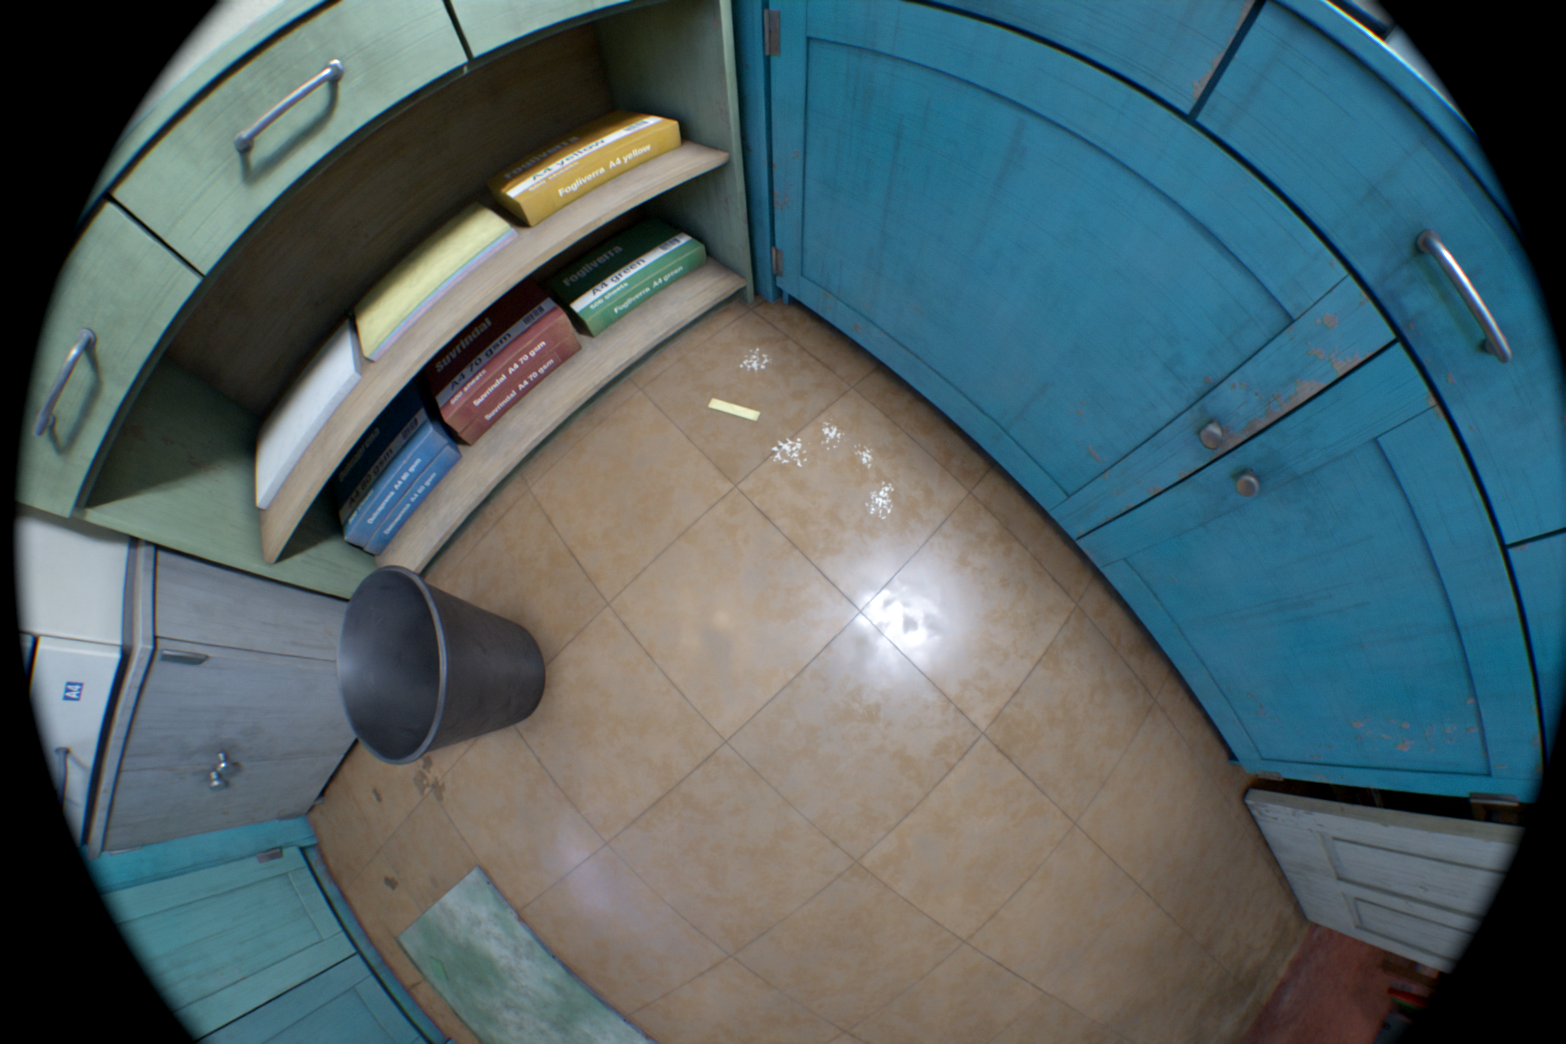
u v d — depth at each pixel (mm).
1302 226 127
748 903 550
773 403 805
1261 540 336
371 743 339
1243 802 553
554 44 371
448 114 353
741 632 685
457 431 644
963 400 671
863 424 795
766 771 622
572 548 719
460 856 530
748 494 752
